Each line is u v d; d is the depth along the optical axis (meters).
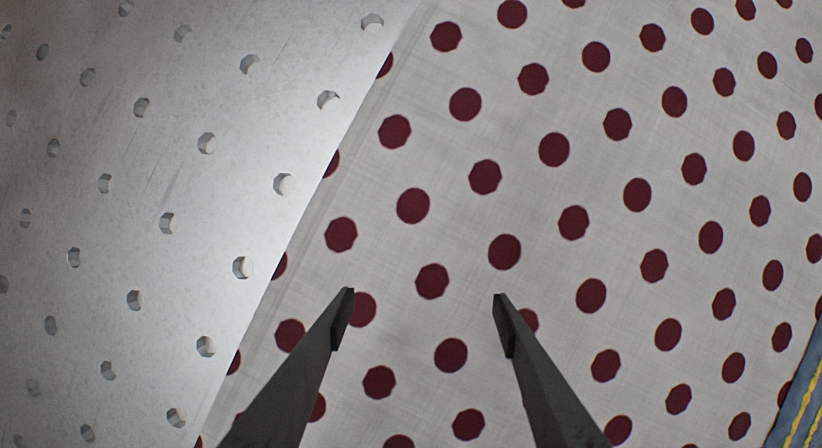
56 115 0.264
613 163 0.256
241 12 0.266
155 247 0.258
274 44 0.264
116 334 0.255
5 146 0.264
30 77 0.267
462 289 0.253
